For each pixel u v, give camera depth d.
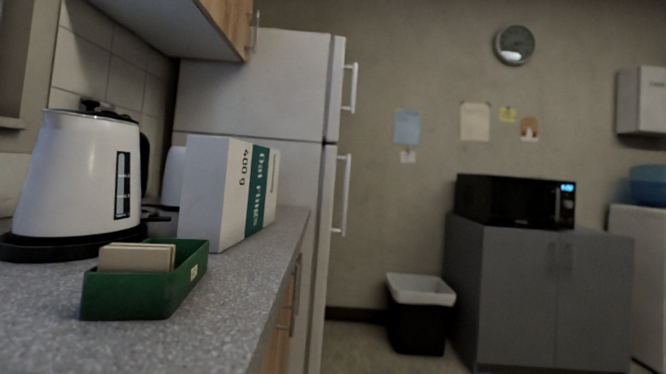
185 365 0.198
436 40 1.921
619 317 1.420
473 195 1.591
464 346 1.517
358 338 1.646
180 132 1.021
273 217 0.702
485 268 1.416
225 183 0.441
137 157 0.460
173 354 0.208
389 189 1.868
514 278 1.417
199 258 0.326
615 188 1.903
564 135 1.911
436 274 1.849
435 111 1.899
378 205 1.861
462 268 1.604
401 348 1.526
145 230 0.464
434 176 1.878
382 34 1.914
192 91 1.027
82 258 0.370
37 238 0.357
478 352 1.397
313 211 1.017
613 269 1.431
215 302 0.288
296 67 1.040
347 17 1.914
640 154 1.918
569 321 1.414
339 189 1.860
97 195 0.393
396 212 1.862
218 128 1.023
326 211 1.018
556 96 1.923
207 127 1.022
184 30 0.795
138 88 0.886
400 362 1.465
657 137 1.926
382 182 1.869
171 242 0.359
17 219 0.364
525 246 1.426
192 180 0.447
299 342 0.995
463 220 1.636
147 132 0.947
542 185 1.440
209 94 1.028
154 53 0.950
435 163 1.883
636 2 1.966
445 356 1.544
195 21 0.737
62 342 0.211
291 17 1.905
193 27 0.772
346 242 1.845
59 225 0.365
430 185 1.875
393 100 1.895
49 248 0.352
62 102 0.640
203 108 1.025
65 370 0.185
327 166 1.026
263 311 0.278
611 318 1.419
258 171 0.577
